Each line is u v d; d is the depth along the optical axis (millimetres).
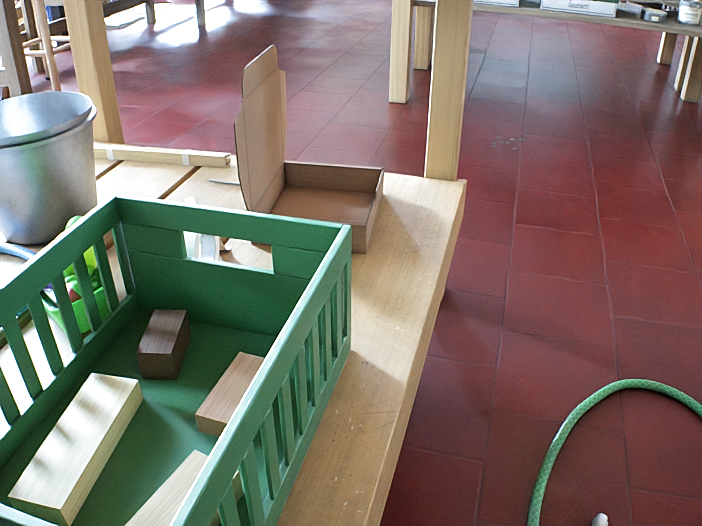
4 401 502
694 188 1597
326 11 3529
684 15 1834
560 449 857
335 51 2709
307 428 527
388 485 594
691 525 744
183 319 632
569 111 2088
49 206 792
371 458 535
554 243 1335
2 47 1830
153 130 1876
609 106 2157
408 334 679
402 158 1704
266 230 592
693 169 1706
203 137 1824
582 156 1752
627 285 1204
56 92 865
